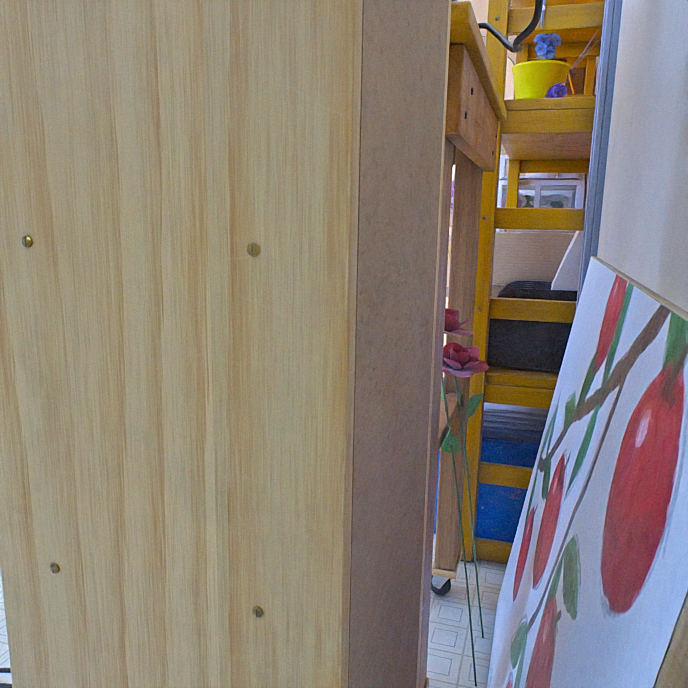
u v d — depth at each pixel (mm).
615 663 317
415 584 580
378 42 319
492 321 1303
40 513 389
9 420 382
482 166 1001
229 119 304
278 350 320
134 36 310
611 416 498
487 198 1192
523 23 1134
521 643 700
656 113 579
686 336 337
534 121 1159
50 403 370
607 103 1027
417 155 435
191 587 365
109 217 334
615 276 681
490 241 1205
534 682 548
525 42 1964
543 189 2358
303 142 295
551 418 1030
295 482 331
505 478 1305
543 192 2547
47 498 385
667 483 305
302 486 331
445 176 697
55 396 368
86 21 316
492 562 1350
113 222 334
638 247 622
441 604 1198
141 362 345
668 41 547
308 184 298
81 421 366
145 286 335
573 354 930
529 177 2345
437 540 1156
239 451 338
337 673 347
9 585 409
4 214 353
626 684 291
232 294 321
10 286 362
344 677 354
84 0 314
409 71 391
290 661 354
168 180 319
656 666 258
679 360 339
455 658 1050
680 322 357
